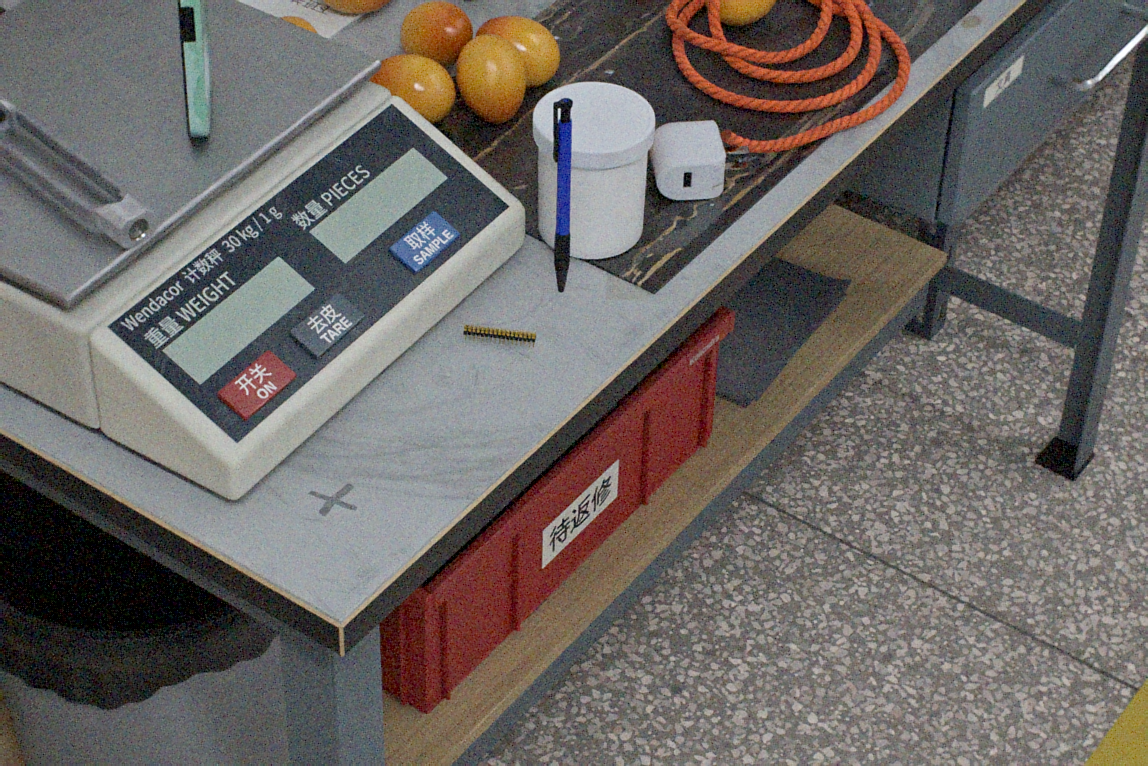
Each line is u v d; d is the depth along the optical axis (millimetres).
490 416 1430
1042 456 2551
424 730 2033
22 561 1903
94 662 1707
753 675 2329
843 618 2386
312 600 1318
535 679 2099
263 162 1464
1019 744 2274
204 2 1426
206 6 1444
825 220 2554
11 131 1450
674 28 1705
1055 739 2279
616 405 2266
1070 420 2549
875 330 2437
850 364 2418
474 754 2055
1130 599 2414
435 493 1381
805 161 1621
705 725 2281
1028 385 2645
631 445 2162
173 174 1423
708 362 2219
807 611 2392
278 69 1504
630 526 2215
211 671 1747
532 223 1561
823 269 2494
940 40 1731
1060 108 1982
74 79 1491
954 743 2273
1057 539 2473
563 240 1485
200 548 1351
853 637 2368
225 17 1545
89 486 1387
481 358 1468
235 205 1434
